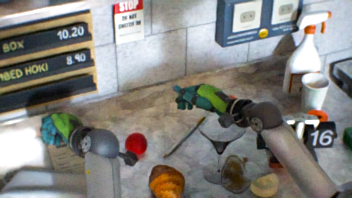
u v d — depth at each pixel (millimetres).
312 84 1596
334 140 1522
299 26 1535
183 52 1572
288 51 1747
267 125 1196
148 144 1488
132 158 1160
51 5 1110
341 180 1400
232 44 1565
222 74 1657
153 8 1444
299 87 1648
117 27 1395
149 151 1466
